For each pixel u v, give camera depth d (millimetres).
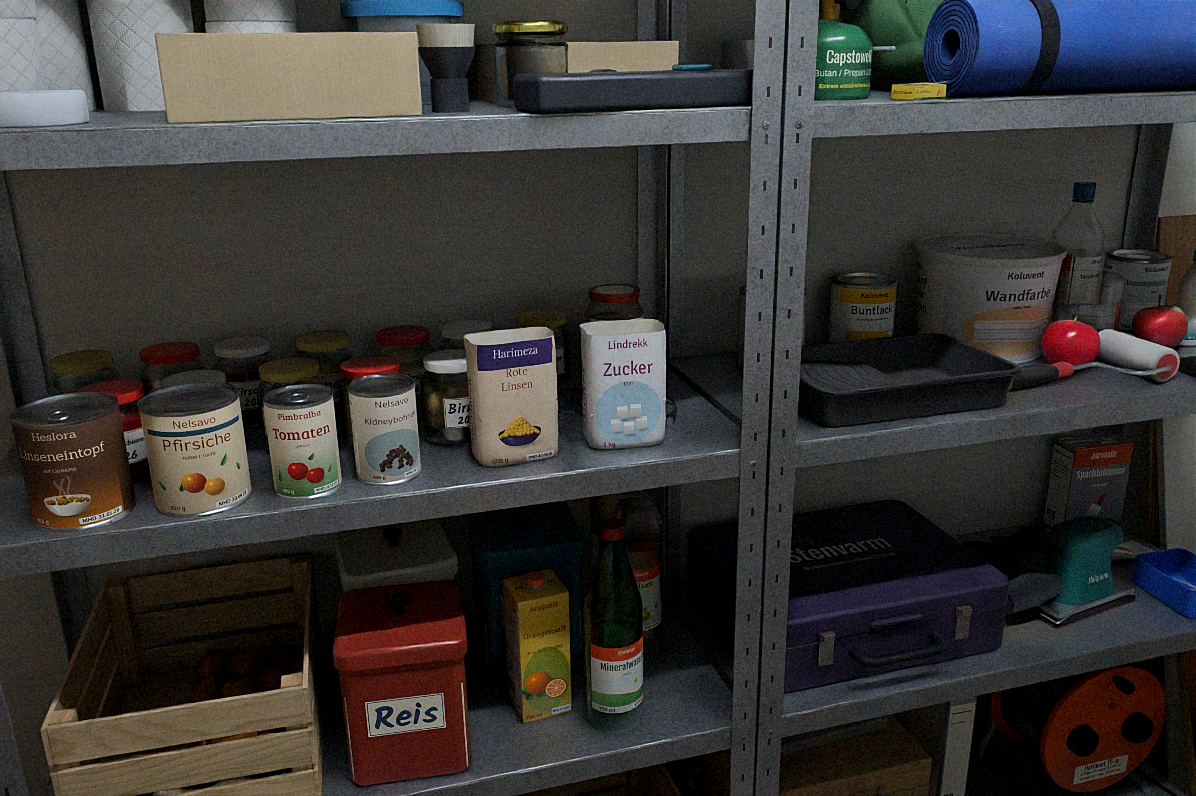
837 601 1420
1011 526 1889
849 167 1579
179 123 948
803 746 1621
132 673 1426
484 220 1439
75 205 1283
